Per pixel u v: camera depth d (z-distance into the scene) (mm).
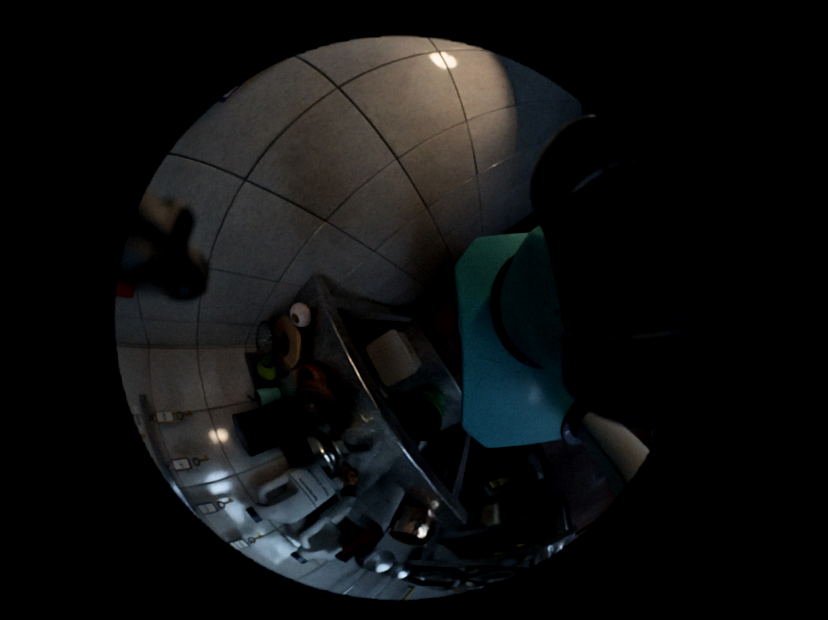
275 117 91
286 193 226
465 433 629
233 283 300
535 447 660
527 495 522
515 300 144
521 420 183
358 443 331
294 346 376
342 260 483
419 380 973
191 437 162
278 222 268
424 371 964
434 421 852
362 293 709
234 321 390
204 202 123
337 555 111
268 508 154
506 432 190
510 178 448
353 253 483
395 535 191
